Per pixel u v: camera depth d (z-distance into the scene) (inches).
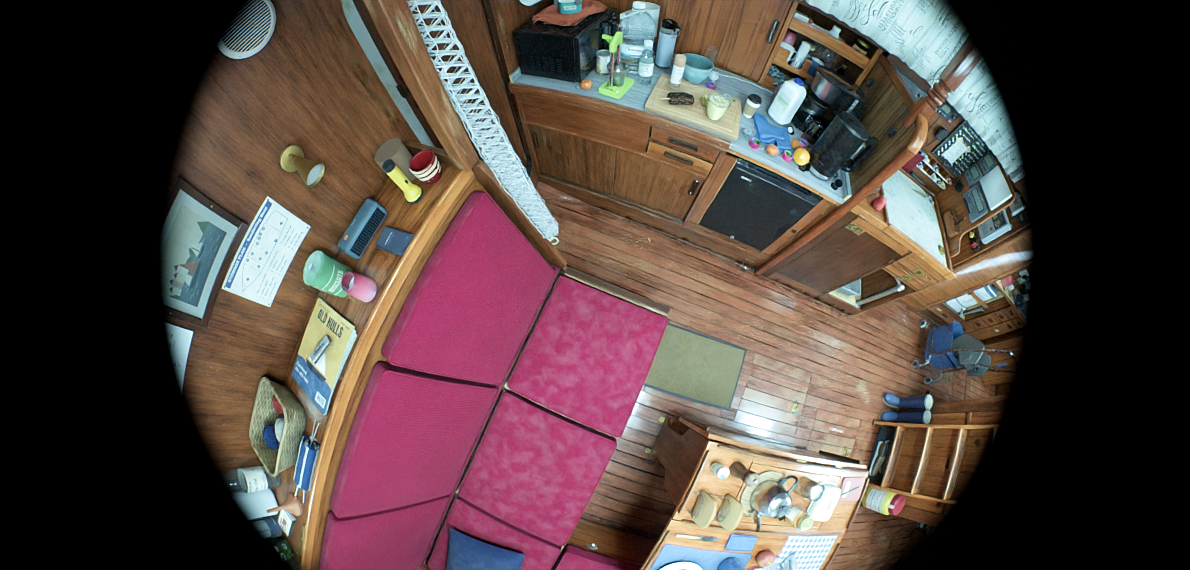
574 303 47.81
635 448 52.99
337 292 22.89
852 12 19.53
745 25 36.81
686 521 24.45
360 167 25.49
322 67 15.22
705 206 56.20
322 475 15.46
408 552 23.77
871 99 29.76
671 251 70.57
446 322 28.95
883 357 56.80
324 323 22.22
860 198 32.38
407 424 25.08
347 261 25.81
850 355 58.20
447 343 29.65
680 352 60.68
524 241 39.28
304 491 13.86
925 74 18.20
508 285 37.67
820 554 19.29
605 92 42.54
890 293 47.13
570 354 44.32
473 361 34.67
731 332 62.50
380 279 25.00
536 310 46.96
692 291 66.62
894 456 37.01
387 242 25.74
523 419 40.48
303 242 20.87
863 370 56.10
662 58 44.21
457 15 31.50
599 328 46.02
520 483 35.84
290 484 14.35
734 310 64.54
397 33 12.30
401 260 23.91
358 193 26.61
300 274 21.30
